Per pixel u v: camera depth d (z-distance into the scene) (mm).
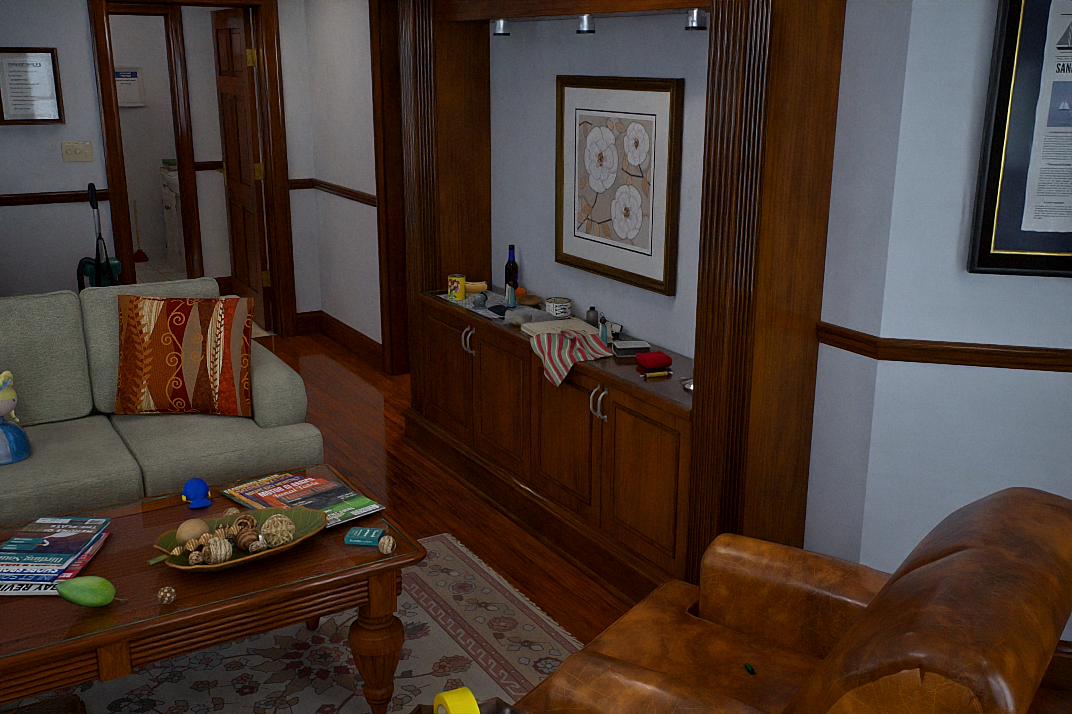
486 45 4685
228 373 3951
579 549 3849
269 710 3016
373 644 2853
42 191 6074
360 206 6253
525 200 4613
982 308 2939
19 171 5992
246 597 2589
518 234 4706
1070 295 2877
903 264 2959
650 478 3461
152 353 3922
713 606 2662
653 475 3445
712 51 2925
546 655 3291
